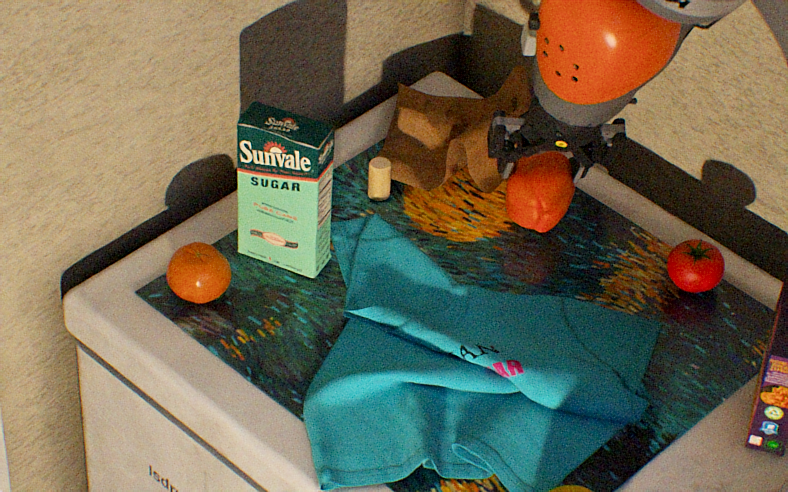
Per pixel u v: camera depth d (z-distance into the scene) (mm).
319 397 1967
